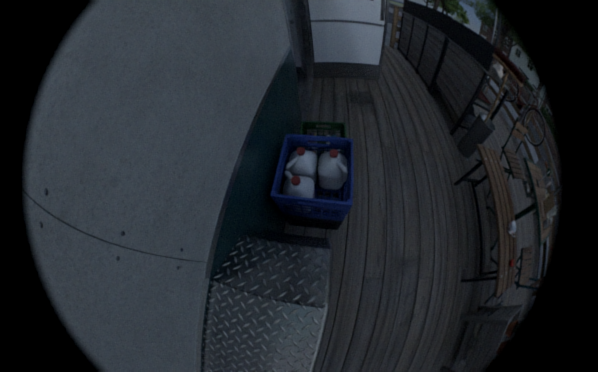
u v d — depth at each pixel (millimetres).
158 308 188
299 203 725
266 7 457
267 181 776
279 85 788
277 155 890
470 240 835
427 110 1504
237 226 522
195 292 306
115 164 142
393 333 699
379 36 1265
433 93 1646
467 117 1091
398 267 924
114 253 131
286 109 970
